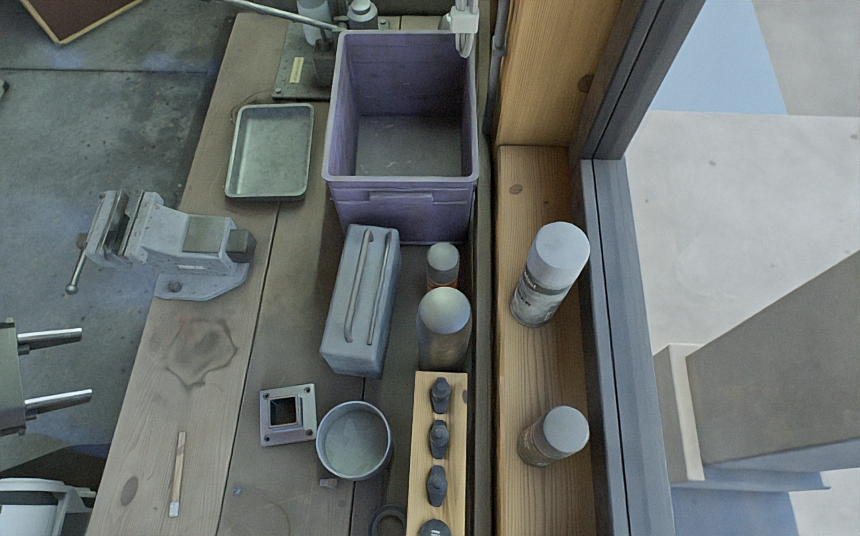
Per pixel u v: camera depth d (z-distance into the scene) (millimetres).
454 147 1076
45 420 1706
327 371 888
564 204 859
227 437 845
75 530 1243
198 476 820
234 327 925
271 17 1260
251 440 842
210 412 862
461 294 669
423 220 902
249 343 912
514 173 887
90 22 2449
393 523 787
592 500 670
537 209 856
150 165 2138
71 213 2046
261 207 1030
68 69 2380
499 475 704
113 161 2150
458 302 662
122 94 2307
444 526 672
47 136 2214
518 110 838
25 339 568
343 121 921
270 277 965
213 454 834
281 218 1018
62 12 2338
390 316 890
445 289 671
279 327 923
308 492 808
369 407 802
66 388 1750
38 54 2425
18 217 2043
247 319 931
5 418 522
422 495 695
